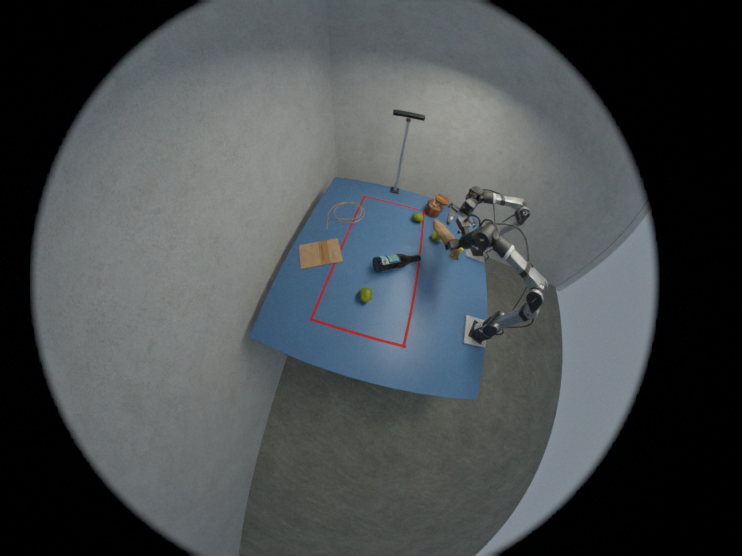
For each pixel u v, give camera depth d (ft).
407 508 2.362
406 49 1.454
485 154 3.115
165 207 0.998
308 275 2.820
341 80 2.584
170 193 0.997
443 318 2.452
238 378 2.670
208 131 1.061
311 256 2.957
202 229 1.532
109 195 0.400
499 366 4.469
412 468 3.264
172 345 1.305
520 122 1.744
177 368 1.351
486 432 3.437
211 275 1.834
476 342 2.201
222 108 1.032
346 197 3.617
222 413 2.156
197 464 1.212
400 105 2.906
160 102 0.387
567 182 1.935
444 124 2.948
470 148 3.198
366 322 2.478
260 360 3.450
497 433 3.299
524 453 2.354
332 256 2.945
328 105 3.101
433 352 2.244
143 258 0.896
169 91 0.381
